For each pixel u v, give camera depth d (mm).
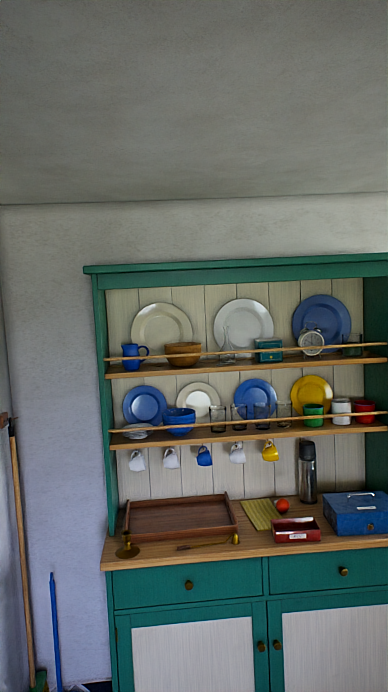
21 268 2025
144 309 2051
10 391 2069
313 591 1829
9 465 2006
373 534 1842
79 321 2067
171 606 1789
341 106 1067
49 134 1155
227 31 735
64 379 2088
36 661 2214
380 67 887
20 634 2050
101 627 2222
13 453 1933
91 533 2171
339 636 1864
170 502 2153
